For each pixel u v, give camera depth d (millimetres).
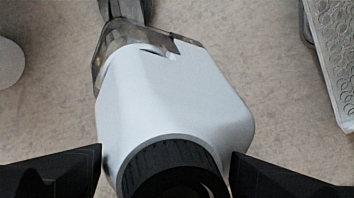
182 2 422
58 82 428
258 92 414
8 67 398
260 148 412
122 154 141
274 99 413
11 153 429
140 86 158
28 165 118
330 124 408
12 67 405
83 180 135
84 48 428
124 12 412
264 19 416
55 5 431
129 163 139
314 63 411
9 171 87
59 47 430
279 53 414
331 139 408
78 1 430
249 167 141
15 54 410
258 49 415
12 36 433
